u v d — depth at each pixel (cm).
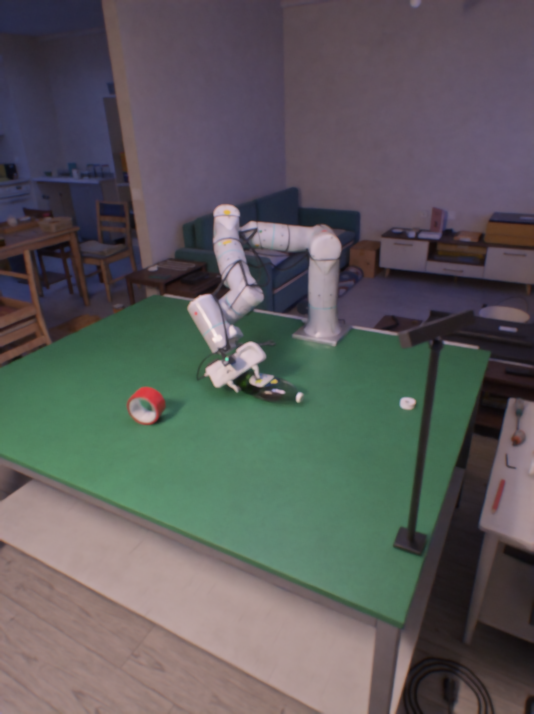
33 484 217.9
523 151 453.7
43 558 181.4
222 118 452.0
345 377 181.1
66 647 175.4
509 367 254.0
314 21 493.5
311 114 532.5
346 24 480.9
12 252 406.6
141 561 178.6
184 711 155.4
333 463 138.1
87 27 607.4
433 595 188.7
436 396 167.4
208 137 439.9
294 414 160.7
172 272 382.3
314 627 153.8
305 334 211.9
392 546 111.7
